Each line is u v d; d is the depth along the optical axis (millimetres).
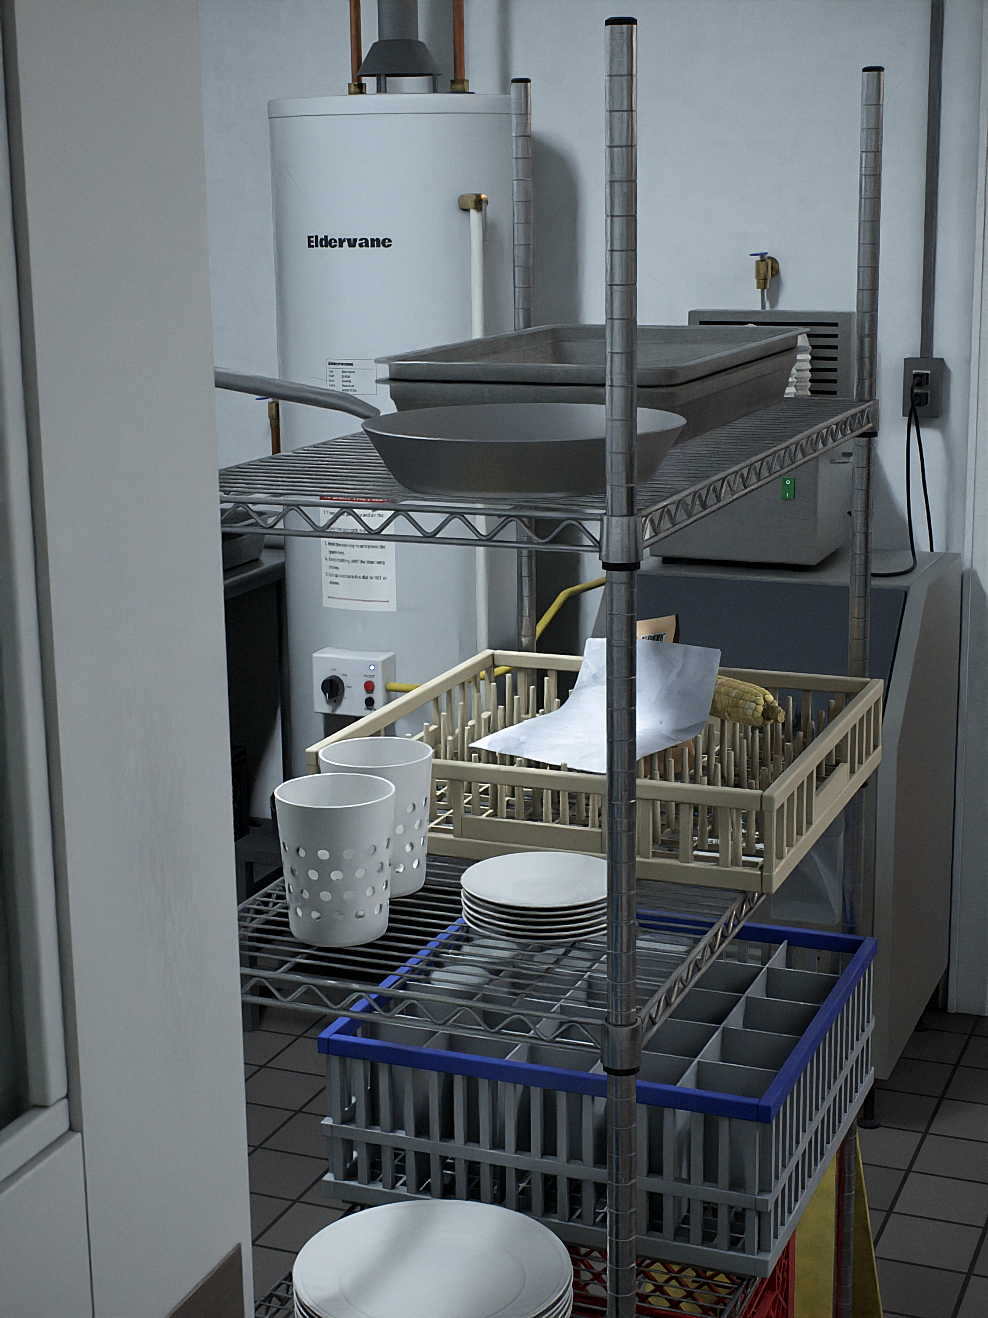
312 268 3976
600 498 1720
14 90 605
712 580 3958
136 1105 707
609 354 1601
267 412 4723
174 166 690
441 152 3886
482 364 1993
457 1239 2134
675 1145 2133
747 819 2116
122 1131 699
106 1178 692
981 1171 3694
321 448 2057
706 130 4215
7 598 629
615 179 1568
